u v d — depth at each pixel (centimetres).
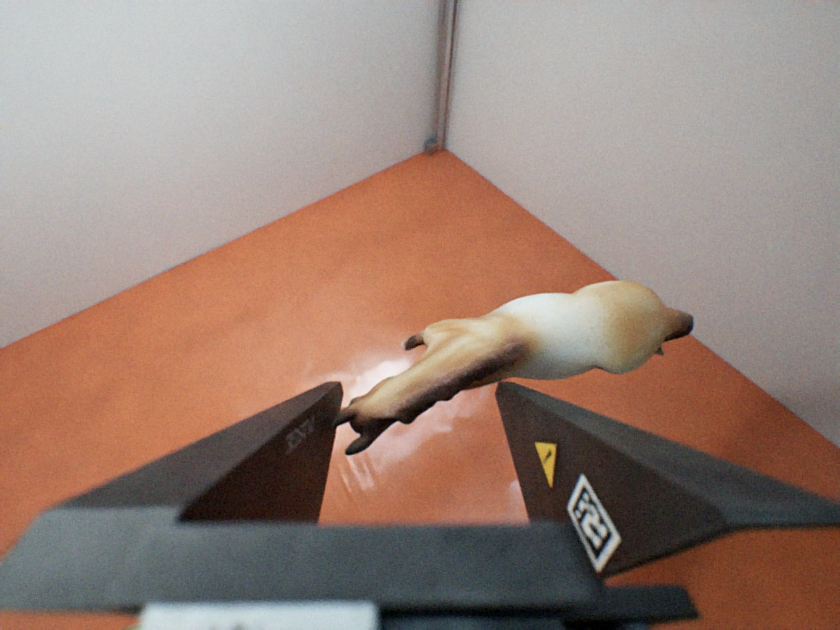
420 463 43.6
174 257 60.1
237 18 41.3
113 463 44.2
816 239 34.9
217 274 60.7
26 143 38.2
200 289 58.9
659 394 48.0
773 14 29.4
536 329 14.6
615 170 48.6
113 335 54.3
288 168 60.9
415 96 66.2
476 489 42.0
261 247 64.0
